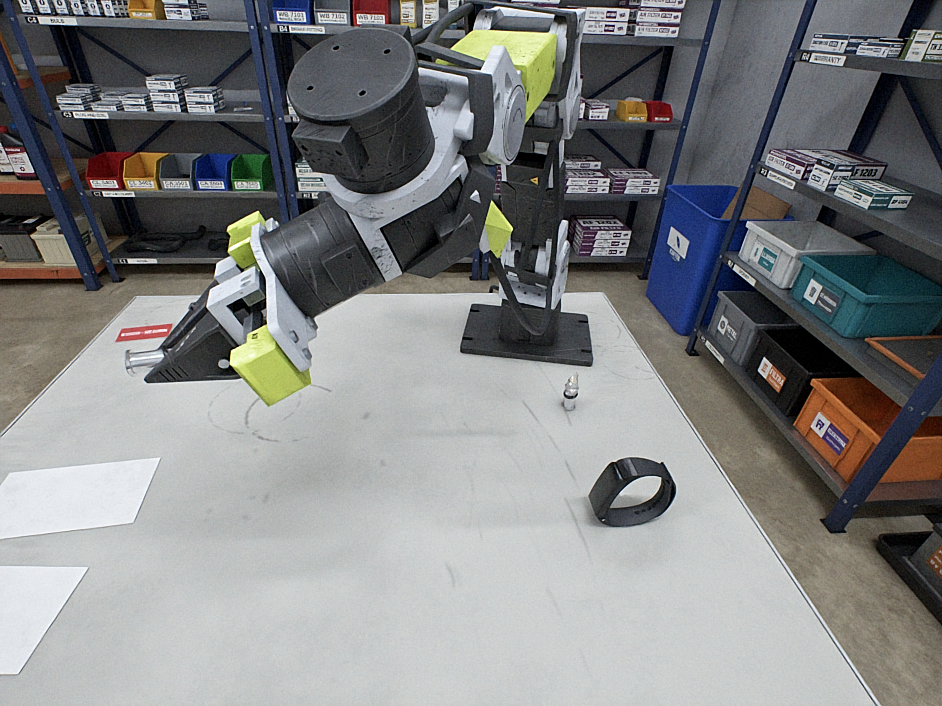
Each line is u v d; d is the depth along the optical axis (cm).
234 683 34.3
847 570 143.0
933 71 121.1
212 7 242.6
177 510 45.8
